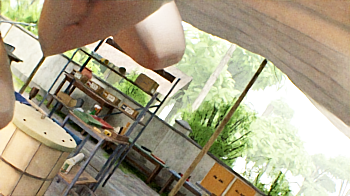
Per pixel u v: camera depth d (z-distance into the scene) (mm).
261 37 1952
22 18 8994
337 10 1071
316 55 1509
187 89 18266
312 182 33398
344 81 1489
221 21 2238
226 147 8323
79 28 60
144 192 5351
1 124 77
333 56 1361
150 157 6004
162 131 6552
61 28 59
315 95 2114
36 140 988
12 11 8976
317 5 1137
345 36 1185
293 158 22791
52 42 67
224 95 18005
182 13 2584
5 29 7734
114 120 6815
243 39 2397
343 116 1975
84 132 6291
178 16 100
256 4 1502
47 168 1070
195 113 8583
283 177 7264
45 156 1032
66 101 4057
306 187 32772
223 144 8808
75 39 67
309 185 32826
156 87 3905
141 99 8209
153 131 6598
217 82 18164
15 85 6479
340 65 1376
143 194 5193
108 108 6858
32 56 7433
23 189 1051
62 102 4087
